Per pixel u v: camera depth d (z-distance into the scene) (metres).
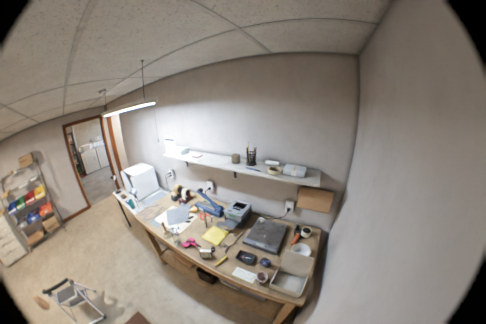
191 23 0.481
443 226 0.088
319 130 1.020
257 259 1.020
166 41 0.618
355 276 0.375
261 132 1.247
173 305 1.226
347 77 0.793
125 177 2.079
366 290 0.256
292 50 0.866
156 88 1.683
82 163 4.675
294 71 0.956
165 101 1.671
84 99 1.419
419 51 0.132
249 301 1.181
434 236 0.103
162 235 1.232
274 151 1.248
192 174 1.840
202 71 1.304
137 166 2.159
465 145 0.058
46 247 1.251
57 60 0.304
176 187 1.754
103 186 3.779
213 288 1.329
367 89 0.612
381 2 0.166
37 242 1.201
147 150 2.224
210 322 1.080
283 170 1.075
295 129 1.105
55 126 1.803
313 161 1.115
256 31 0.608
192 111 1.519
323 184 1.129
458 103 0.062
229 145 1.440
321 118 0.984
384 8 0.185
